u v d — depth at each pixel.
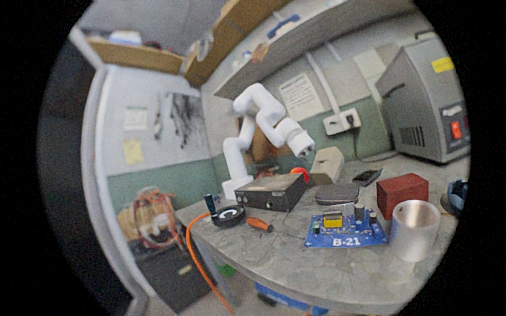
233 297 0.383
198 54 0.715
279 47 0.460
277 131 0.397
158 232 0.445
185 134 1.060
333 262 0.083
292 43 0.437
